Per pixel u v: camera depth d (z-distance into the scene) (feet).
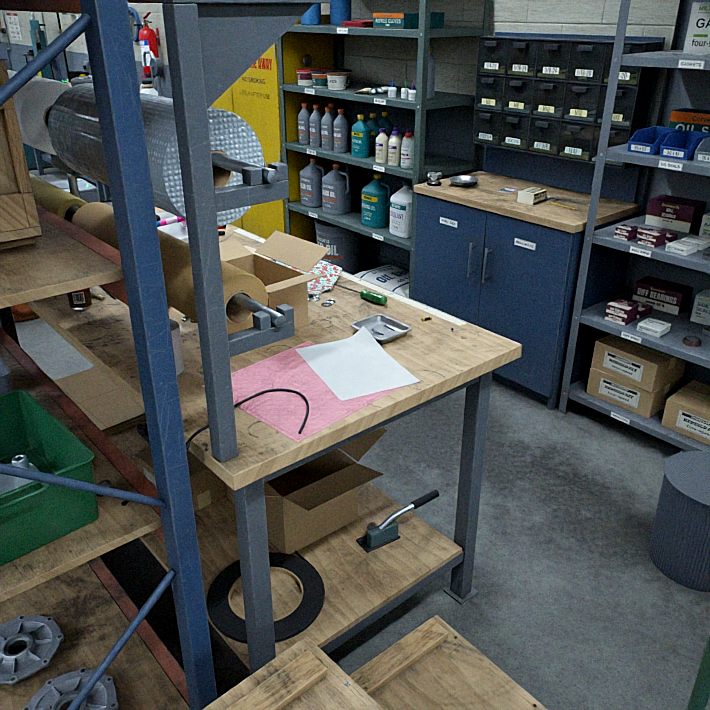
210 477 7.586
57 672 6.098
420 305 6.977
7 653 6.132
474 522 7.040
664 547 7.672
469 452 6.634
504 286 10.758
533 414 10.743
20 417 5.525
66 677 5.906
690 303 10.274
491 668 5.457
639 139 9.026
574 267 9.891
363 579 6.704
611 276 10.673
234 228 9.361
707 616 7.233
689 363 10.555
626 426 10.441
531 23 11.030
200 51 3.562
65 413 6.176
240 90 14.950
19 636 6.270
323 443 4.927
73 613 6.679
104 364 5.861
